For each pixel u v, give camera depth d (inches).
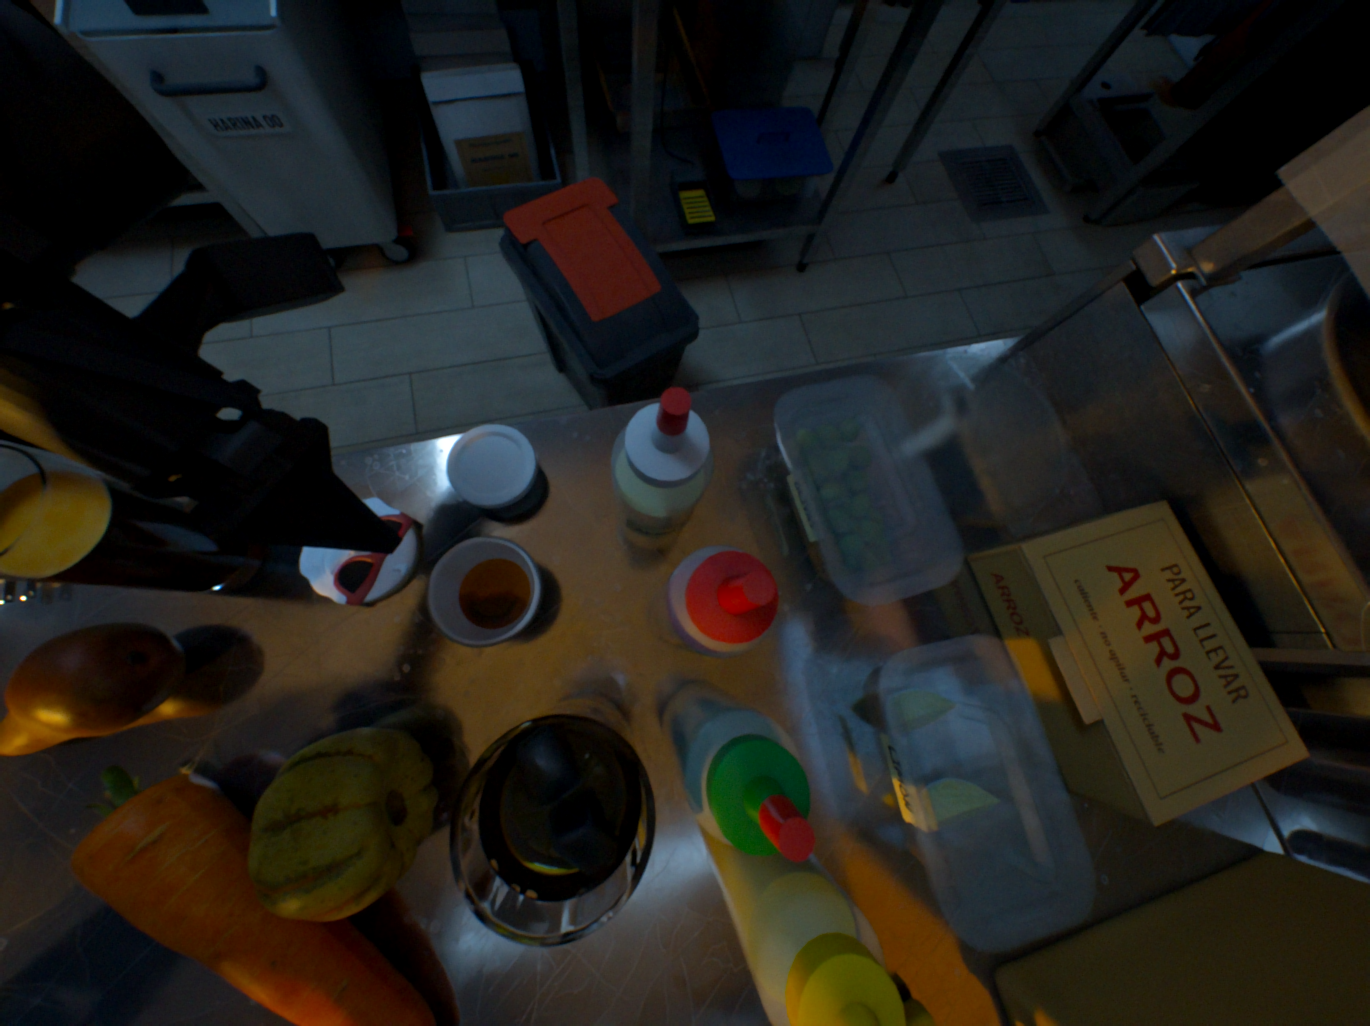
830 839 13.08
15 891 11.01
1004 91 76.76
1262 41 60.07
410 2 49.12
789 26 69.66
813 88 72.23
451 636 11.46
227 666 12.72
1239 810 14.46
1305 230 12.09
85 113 5.89
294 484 8.30
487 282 56.81
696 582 8.27
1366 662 16.30
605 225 36.32
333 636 13.19
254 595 13.27
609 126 55.26
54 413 6.12
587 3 57.66
